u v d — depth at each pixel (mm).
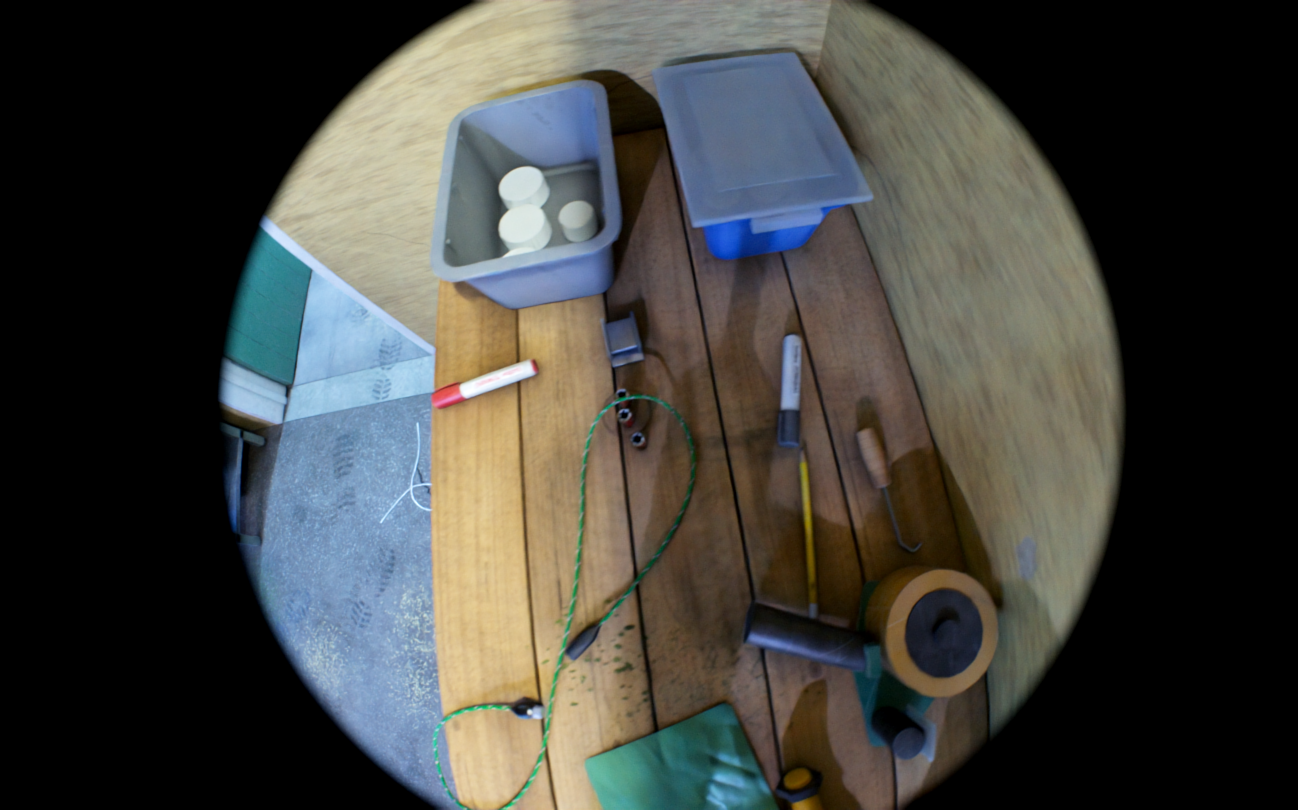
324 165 495
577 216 478
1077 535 236
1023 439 287
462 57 416
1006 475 311
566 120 470
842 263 471
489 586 393
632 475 416
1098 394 211
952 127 292
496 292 426
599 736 350
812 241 482
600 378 448
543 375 453
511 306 465
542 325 471
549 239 500
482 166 479
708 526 398
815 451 412
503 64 439
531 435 435
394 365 1399
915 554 378
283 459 1328
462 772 342
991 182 269
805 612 370
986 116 249
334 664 1118
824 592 374
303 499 1280
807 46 466
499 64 438
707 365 445
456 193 413
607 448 426
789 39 456
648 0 393
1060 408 247
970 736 323
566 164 526
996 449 320
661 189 517
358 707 1077
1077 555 235
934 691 298
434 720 1066
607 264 423
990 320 305
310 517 1260
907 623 314
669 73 490
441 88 448
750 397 432
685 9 409
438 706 1078
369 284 779
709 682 358
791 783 305
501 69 445
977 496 352
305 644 1137
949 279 347
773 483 405
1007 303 283
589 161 527
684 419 429
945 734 327
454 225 403
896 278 435
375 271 747
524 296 446
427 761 1028
